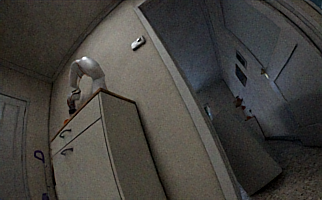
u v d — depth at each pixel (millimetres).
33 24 1146
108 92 630
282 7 469
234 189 438
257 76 1742
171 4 1798
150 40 914
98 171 476
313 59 422
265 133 2549
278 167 658
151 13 1863
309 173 425
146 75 843
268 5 578
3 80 1191
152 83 802
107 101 600
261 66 1234
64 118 1416
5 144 966
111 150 470
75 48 1854
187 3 1838
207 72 4095
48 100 1979
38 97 1796
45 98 1932
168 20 2078
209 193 487
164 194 570
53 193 1264
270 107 1746
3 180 709
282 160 960
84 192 503
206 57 3379
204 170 532
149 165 612
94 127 549
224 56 2948
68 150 654
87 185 499
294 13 407
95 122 553
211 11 1860
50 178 1365
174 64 737
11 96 1284
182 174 578
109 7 1528
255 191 733
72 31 1606
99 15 1580
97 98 586
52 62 1878
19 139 1207
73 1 1217
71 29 1569
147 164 604
